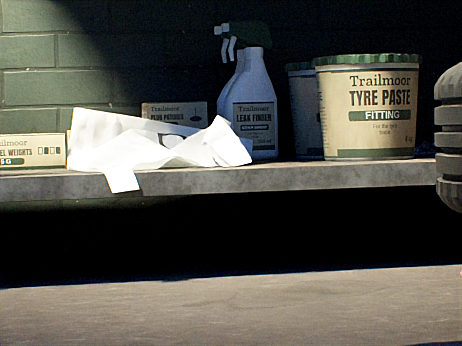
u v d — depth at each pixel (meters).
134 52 2.761
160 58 2.772
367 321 1.674
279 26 2.822
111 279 2.215
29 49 2.717
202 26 2.788
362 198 2.871
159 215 2.782
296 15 2.829
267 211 2.829
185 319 1.737
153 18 2.767
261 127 2.600
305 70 2.591
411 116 2.408
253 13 2.810
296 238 2.844
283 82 2.827
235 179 2.178
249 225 2.822
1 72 2.707
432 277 2.114
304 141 2.615
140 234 2.775
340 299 1.886
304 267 2.312
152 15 2.766
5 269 2.423
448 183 1.434
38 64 2.721
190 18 2.782
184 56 2.782
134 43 2.760
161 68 2.773
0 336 1.639
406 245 2.657
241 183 2.180
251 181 2.184
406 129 2.397
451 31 2.901
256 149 2.599
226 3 2.797
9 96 2.711
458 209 1.433
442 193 1.465
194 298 1.943
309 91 2.590
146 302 1.915
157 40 2.770
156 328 1.667
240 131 2.592
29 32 2.716
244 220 2.819
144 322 1.721
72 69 2.736
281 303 1.863
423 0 2.885
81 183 2.127
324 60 2.397
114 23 2.750
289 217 2.839
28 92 2.719
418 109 2.891
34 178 2.112
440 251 2.519
